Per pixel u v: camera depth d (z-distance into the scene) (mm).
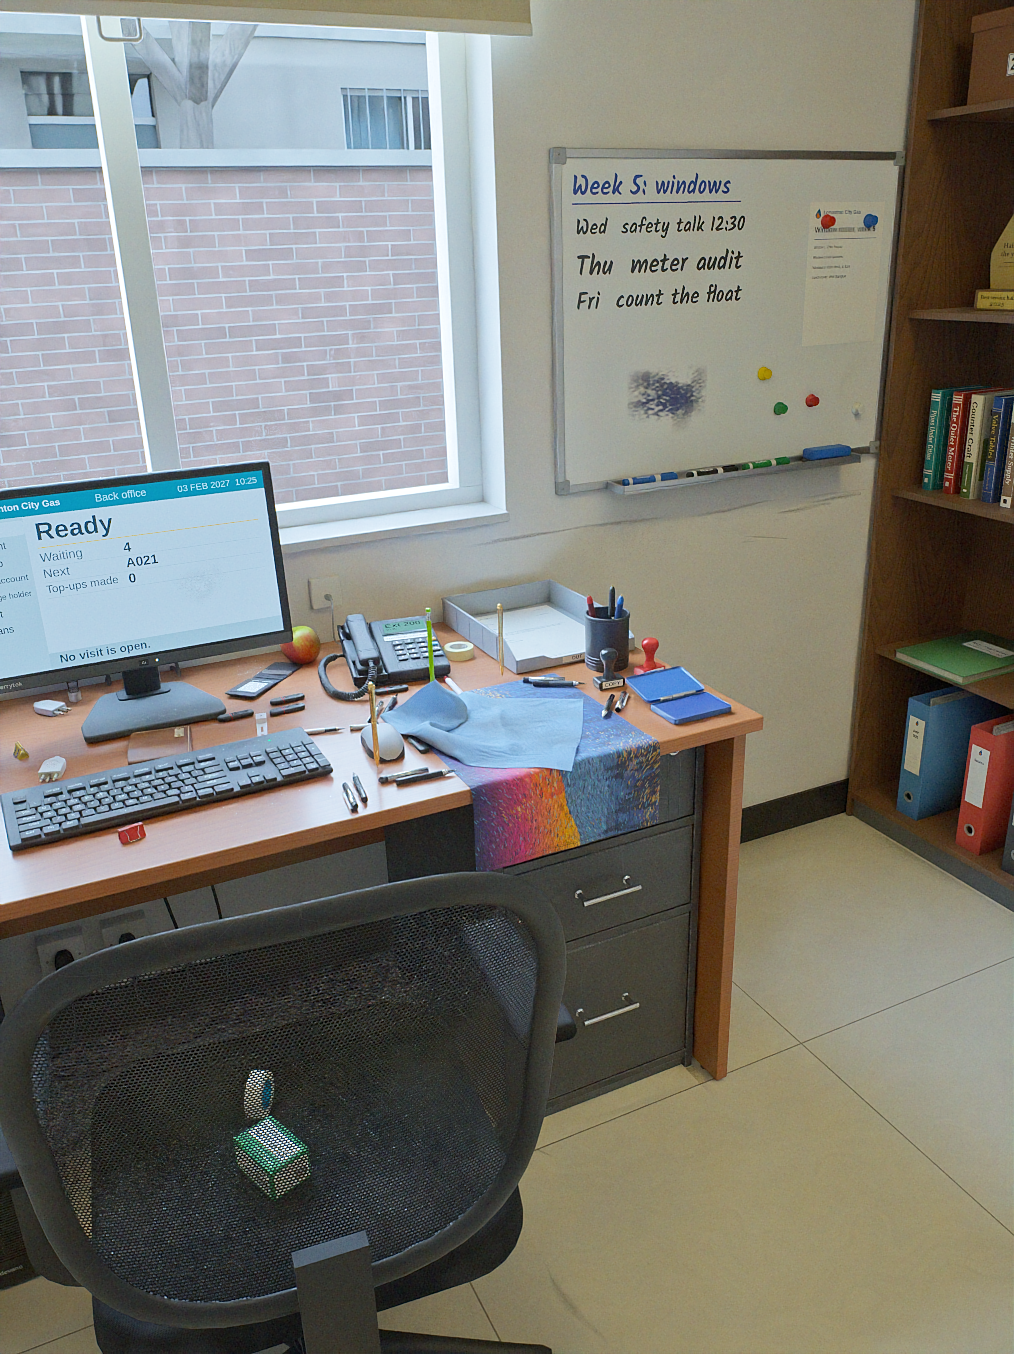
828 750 2885
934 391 2524
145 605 1762
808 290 2371
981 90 2243
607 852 1807
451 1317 1595
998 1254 1660
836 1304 1592
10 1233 1627
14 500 1644
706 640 2582
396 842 2194
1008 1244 1676
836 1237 1701
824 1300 1599
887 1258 1662
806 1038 2134
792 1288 1620
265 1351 1554
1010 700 2435
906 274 2447
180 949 772
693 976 1996
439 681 1922
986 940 2410
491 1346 1438
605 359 2211
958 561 2818
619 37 2023
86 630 1731
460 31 1841
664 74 2085
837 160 2298
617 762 1626
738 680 2666
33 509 1659
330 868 2332
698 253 2226
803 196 2290
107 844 1418
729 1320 1575
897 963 2345
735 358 2346
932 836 2692
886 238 2418
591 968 1877
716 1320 1576
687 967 1988
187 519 1760
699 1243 1700
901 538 2703
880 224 2398
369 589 2163
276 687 1922
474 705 1792
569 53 1993
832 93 2257
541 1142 1907
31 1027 790
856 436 2563
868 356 2502
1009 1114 1927
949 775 2765
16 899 1301
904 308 2476
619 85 2053
